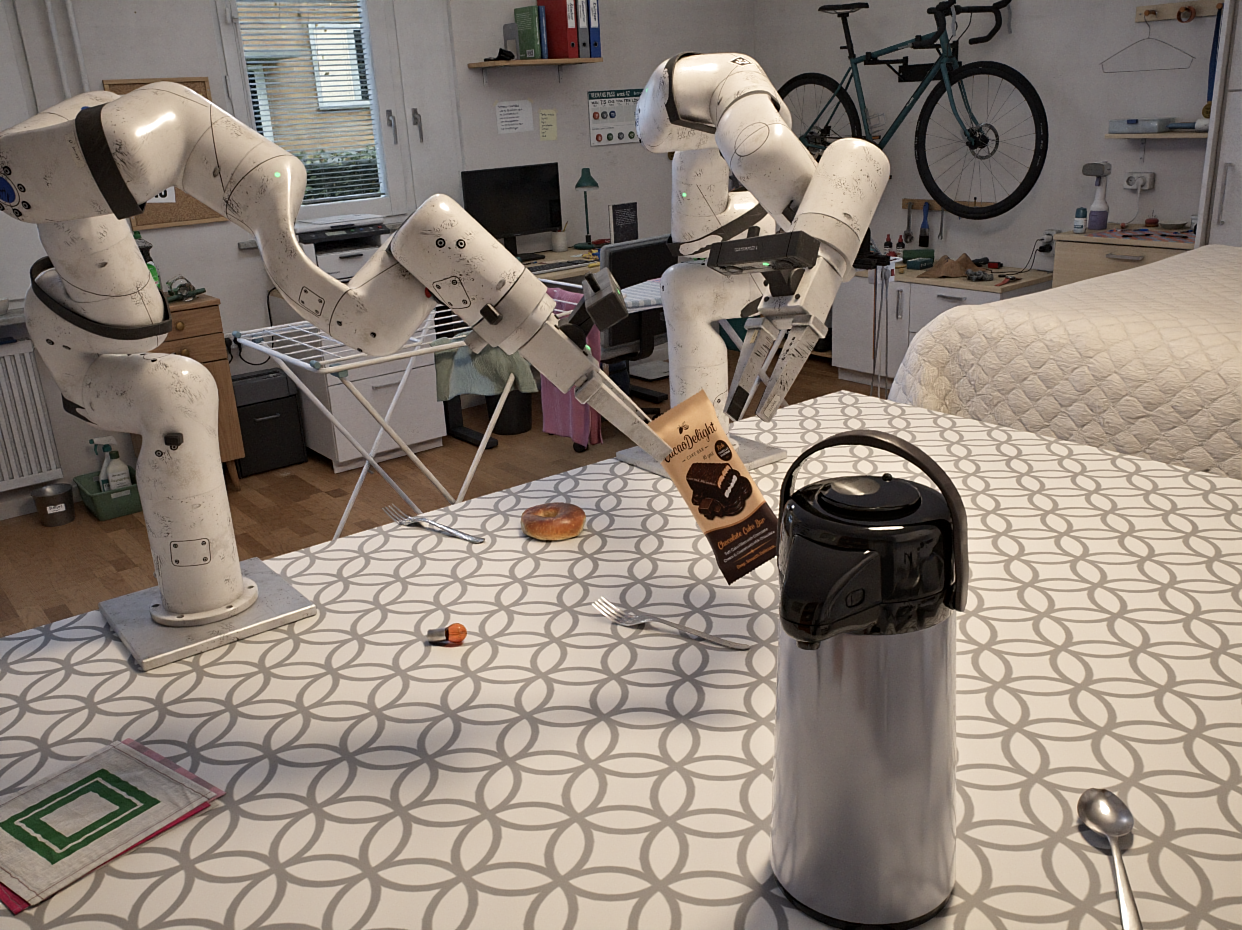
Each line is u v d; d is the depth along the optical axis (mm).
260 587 1380
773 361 6105
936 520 711
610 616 1282
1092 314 2063
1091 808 898
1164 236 4294
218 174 990
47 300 1164
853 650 721
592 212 5737
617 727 1057
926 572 705
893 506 717
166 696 1161
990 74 4787
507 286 968
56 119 1020
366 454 3081
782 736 788
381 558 1482
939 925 790
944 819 776
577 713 1085
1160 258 4214
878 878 767
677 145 1484
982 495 1586
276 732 1082
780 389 1061
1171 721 1019
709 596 1318
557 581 1382
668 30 5777
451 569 1435
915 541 698
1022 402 2128
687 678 1138
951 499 705
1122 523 1463
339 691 1151
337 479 4562
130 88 4243
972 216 5024
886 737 735
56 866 899
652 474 1749
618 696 1111
